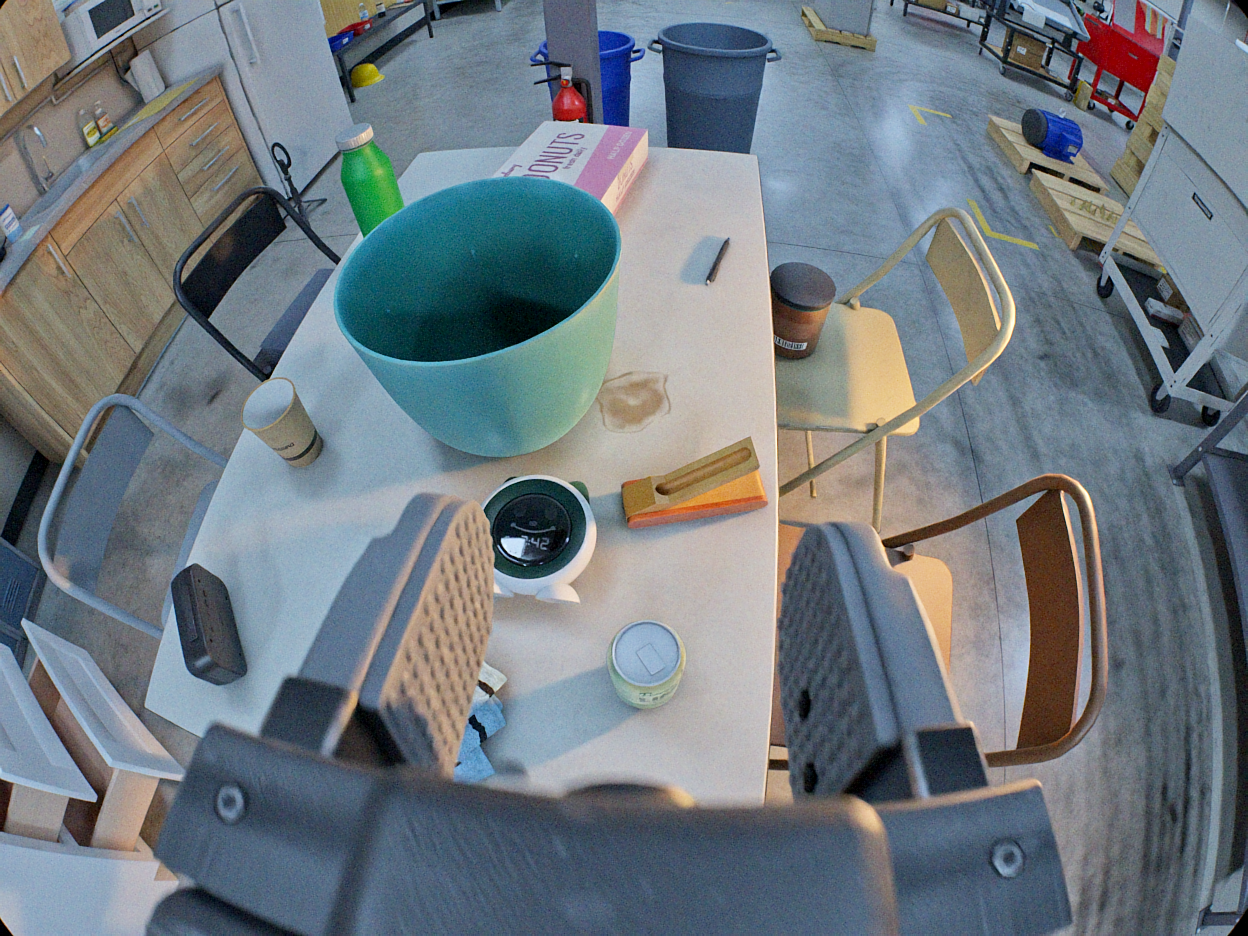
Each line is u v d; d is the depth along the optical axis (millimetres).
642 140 980
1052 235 2171
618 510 646
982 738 1098
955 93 3154
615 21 3821
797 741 88
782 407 1066
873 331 1169
